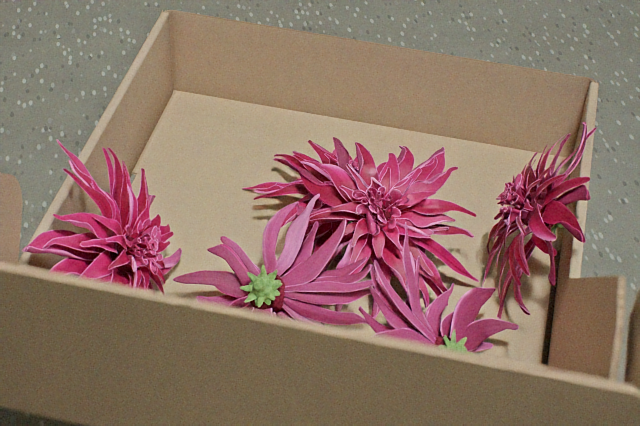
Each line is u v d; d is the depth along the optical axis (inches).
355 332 12.05
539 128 35.96
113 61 39.13
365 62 35.78
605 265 33.30
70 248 28.86
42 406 14.53
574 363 19.66
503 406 12.33
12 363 13.92
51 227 29.49
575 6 42.51
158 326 12.65
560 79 34.69
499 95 35.51
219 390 13.34
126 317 12.66
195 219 33.86
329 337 12.11
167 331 12.69
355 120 37.27
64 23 40.55
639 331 14.43
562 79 34.68
